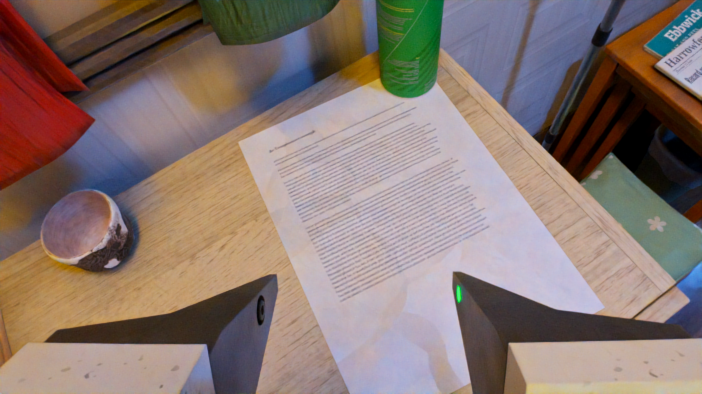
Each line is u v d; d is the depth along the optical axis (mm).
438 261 443
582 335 89
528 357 80
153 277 465
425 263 443
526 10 733
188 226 487
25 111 308
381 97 535
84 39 367
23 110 306
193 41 424
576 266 427
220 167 516
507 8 700
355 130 519
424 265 442
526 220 452
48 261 485
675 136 1189
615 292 413
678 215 862
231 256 467
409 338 414
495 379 94
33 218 505
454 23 656
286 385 407
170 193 507
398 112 524
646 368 76
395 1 410
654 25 898
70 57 370
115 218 429
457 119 512
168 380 79
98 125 461
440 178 482
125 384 78
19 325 457
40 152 333
